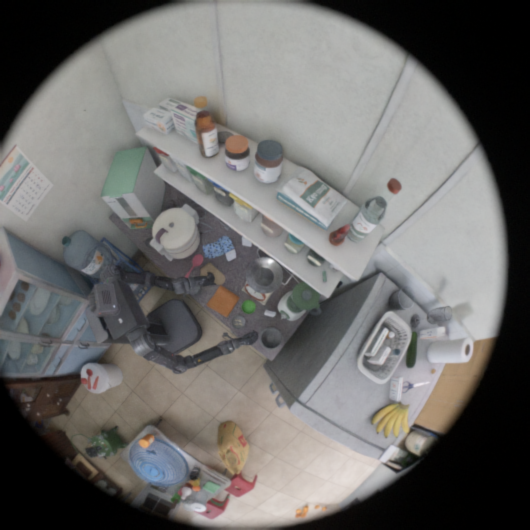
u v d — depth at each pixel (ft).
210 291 5.158
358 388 2.347
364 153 1.770
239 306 5.048
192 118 2.321
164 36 1.754
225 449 4.676
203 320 7.673
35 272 3.248
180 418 6.632
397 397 2.081
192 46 1.782
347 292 3.843
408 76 0.875
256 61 1.636
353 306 3.001
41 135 2.680
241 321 4.934
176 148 2.694
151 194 5.056
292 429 6.435
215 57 1.773
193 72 2.191
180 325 6.836
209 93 2.415
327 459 5.914
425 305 2.652
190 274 5.282
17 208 3.048
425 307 2.681
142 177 4.481
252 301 4.972
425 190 1.568
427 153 1.288
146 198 4.794
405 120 1.227
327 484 5.477
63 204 4.211
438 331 2.112
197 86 2.401
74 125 3.220
